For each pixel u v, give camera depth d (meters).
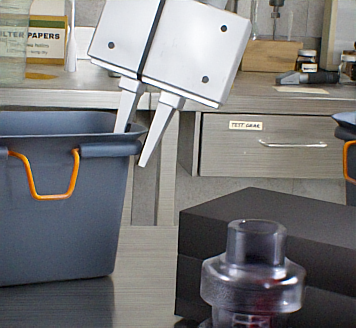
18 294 0.847
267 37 2.800
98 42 0.857
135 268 0.939
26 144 0.822
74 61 2.389
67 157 0.847
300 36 2.825
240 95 2.142
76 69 2.406
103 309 0.823
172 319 0.809
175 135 2.161
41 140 0.823
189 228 0.787
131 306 0.834
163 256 0.983
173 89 0.864
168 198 2.188
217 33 0.843
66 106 2.069
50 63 2.529
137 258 0.972
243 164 2.182
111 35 0.855
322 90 2.304
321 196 2.978
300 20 2.849
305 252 0.731
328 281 0.724
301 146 2.157
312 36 2.867
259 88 2.279
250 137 2.172
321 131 2.203
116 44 0.854
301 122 2.189
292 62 2.659
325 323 0.731
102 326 0.784
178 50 0.848
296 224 0.767
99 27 0.856
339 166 2.229
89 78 2.274
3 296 0.840
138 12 0.852
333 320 0.727
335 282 0.721
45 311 0.810
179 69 0.848
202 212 0.789
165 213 2.194
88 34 2.696
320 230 0.754
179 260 0.798
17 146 0.819
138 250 0.999
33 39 2.508
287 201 0.838
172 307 0.838
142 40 0.851
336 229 0.759
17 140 0.813
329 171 2.227
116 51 0.855
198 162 2.197
